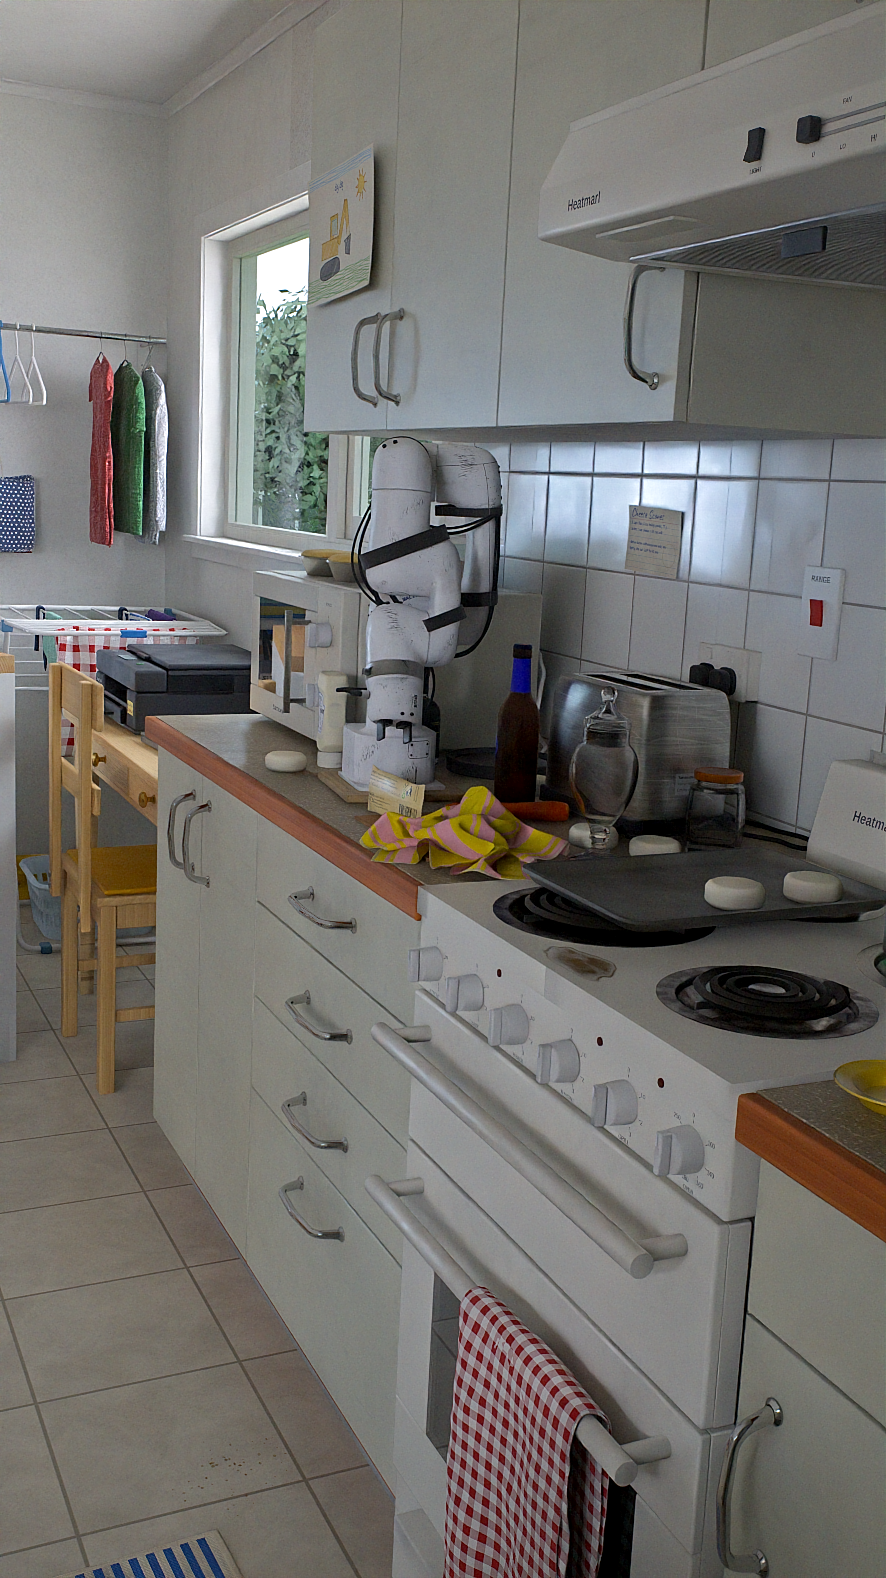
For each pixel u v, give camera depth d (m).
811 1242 1.130
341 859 1.913
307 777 2.306
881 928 1.621
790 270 1.660
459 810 1.897
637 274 1.715
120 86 4.563
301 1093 2.150
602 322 1.855
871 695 1.927
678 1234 1.238
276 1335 2.458
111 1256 2.678
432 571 2.027
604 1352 1.361
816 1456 1.136
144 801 3.201
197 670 3.559
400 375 2.411
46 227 4.704
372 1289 1.940
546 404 1.988
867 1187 1.033
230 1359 2.386
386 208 2.436
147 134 4.774
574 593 2.594
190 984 2.682
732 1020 1.407
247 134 4.100
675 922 1.510
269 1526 2.017
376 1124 1.907
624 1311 1.326
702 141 1.331
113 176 4.756
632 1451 1.253
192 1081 2.693
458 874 1.765
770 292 1.743
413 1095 1.730
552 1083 1.438
